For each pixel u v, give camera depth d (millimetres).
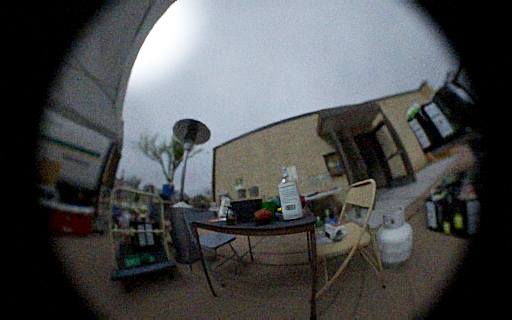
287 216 411
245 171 3557
